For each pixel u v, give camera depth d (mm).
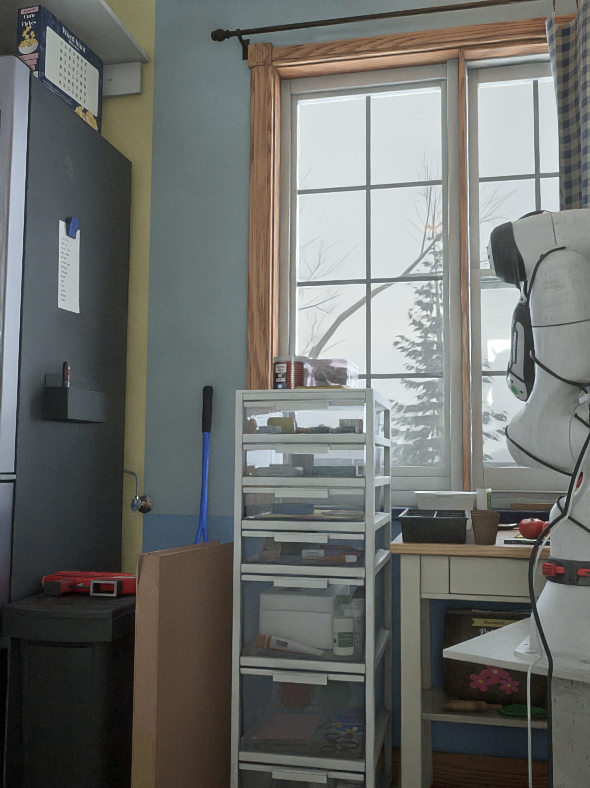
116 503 2290
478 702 1837
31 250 1860
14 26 2278
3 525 1735
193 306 2377
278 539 1731
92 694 1664
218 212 2386
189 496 2326
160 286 2406
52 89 2066
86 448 2115
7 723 1741
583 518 1209
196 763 1754
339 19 2267
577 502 1214
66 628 1637
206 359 2352
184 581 1730
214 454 2321
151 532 2342
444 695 1978
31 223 1861
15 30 2299
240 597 1757
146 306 2411
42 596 1800
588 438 1200
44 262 1916
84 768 1656
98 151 2205
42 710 1669
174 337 2381
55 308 1965
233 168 2388
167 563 1670
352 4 2350
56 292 1970
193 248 2393
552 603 1182
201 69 2440
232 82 2413
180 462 2342
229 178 2388
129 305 2424
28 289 1845
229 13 2436
